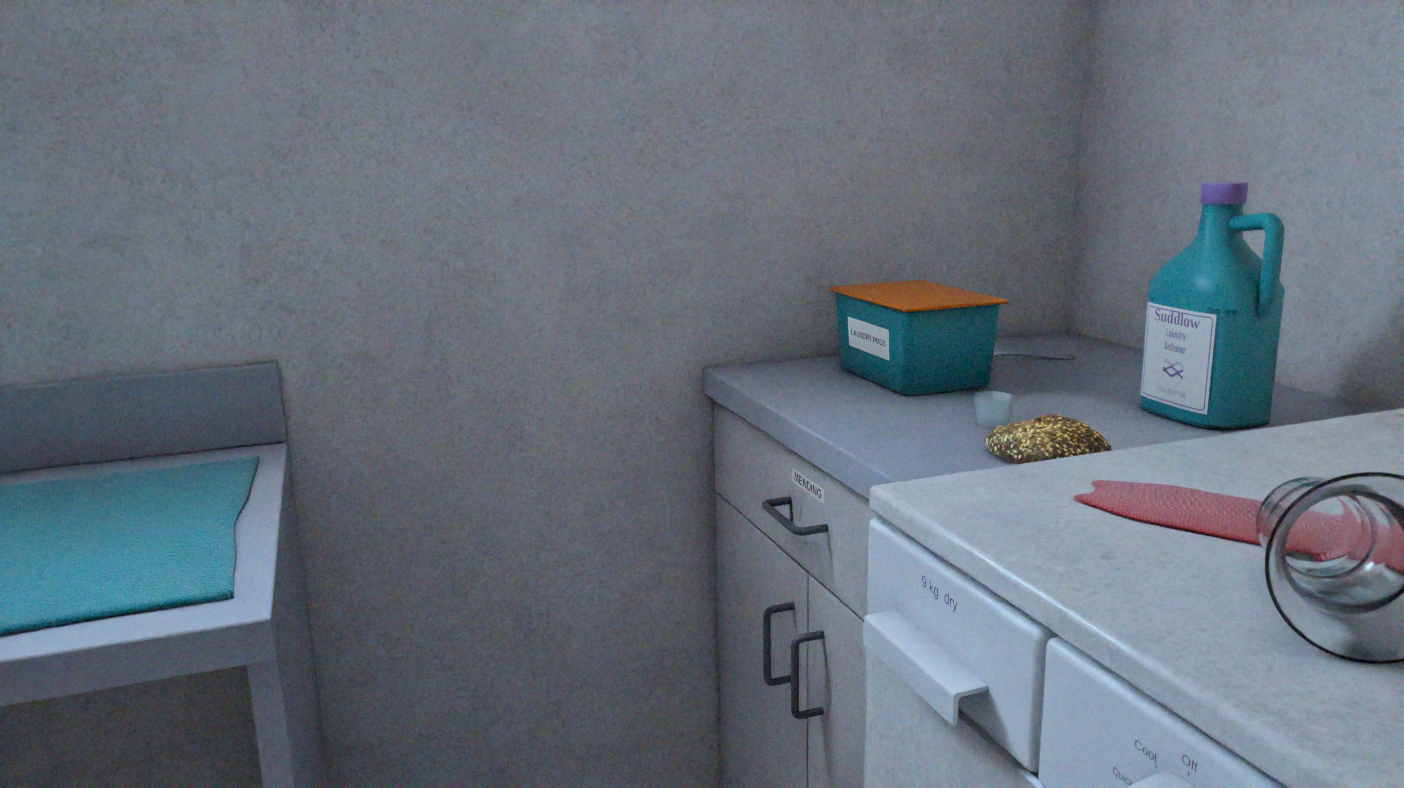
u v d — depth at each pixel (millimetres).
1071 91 1616
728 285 1497
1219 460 849
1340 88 1218
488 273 1380
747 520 1435
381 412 1374
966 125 1568
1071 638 595
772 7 1429
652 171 1424
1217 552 669
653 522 1540
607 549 1525
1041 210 1645
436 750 1506
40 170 1187
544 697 1544
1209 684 513
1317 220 1263
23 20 1151
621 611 1555
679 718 1630
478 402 1414
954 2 1517
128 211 1226
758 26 1428
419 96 1304
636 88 1392
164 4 1192
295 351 1322
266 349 1310
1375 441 889
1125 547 681
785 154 1482
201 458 1262
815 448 1165
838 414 1238
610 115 1388
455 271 1366
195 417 1279
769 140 1470
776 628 1372
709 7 1400
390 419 1380
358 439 1372
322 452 1360
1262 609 590
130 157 1214
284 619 975
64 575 918
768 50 1440
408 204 1328
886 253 1571
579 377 1454
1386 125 1170
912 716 786
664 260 1457
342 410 1357
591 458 1486
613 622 1555
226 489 1131
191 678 1368
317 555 1387
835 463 1121
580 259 1417
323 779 1325
